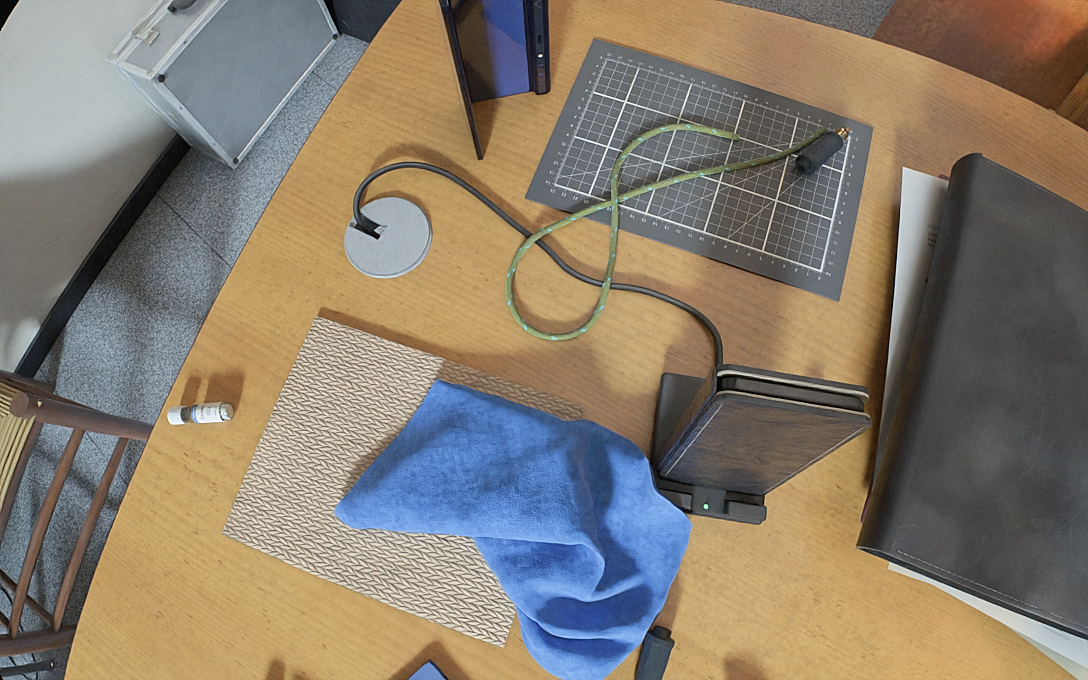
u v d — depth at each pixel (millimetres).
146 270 1240
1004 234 380
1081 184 474
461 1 380
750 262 446
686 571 388
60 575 1058
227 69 1138
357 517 376
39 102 920
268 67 1242
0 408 699
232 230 1266
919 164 475
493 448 384
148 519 393
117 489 1109
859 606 381
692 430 296
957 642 373
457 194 463
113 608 375
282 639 373
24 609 1034
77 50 943
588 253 450
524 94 489
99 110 1058
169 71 1010
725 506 382
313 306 437
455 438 387
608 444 393
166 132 1248
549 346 429
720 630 377
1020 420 345
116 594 378
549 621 359
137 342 1195
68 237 1126
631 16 514
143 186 1247
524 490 364
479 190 464
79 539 869
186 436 409
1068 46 810
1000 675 365
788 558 390
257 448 404
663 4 518
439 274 444
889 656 371
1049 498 332
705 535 394
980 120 489
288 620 376
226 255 1250
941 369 355
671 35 508
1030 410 347
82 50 953
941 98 495
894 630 376
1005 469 337
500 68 453
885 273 447
